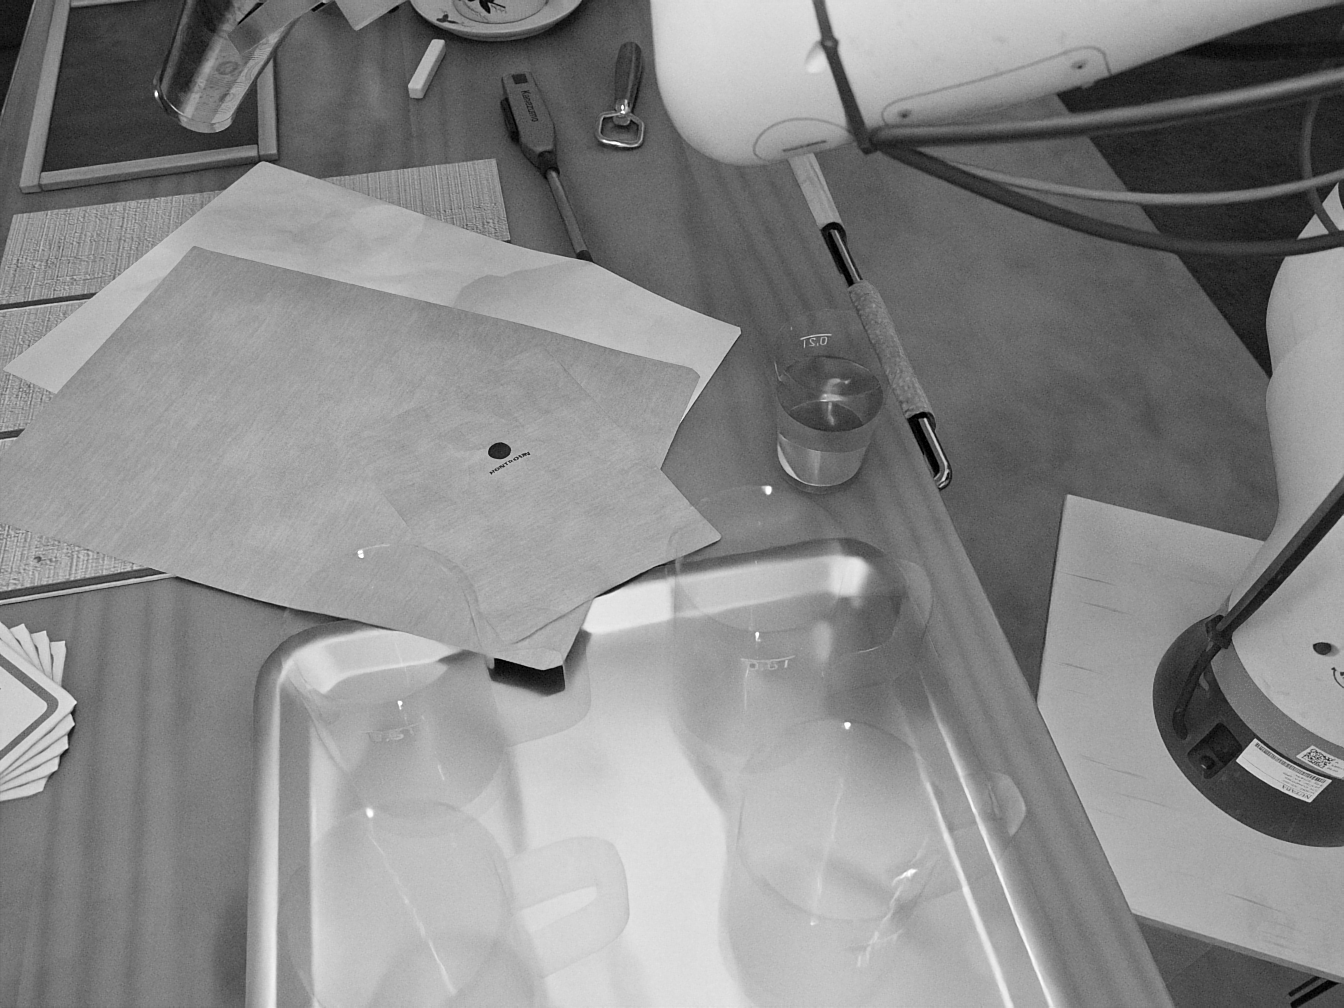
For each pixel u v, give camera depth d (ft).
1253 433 6.613
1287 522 1.876
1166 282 7.449
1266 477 6.403
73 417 2.407
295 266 2.725
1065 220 1.325
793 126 1.286
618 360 2.540
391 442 2.362
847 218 7.849
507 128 3.120
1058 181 8.133
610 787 1.909
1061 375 6.901
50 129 3.066
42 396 2.454
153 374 2.488
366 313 2.616
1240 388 6.843
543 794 1.900
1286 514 1.889
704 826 1.867
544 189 2.949
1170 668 2.272
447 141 3.080
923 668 2.008
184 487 2.291
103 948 1.740
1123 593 2.468
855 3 1.154
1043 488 6.341
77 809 1.880
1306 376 1.937
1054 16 1.116
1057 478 6.387
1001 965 1.727
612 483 2.308
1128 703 2.300
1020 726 1.988
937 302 7.310
